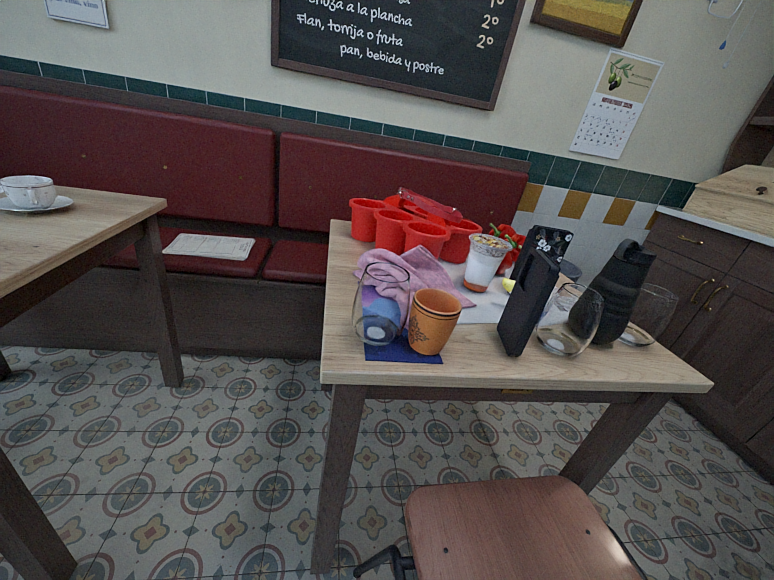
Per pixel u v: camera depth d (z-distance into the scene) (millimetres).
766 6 1345
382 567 824
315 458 1056
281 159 1324
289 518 888
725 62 1438
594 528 562
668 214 1704
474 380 463
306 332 1342
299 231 1537
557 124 1486
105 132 1197
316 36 1203
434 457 1131
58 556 660
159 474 931
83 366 1224
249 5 1150
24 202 678
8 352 1220
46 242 594
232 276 1168
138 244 920
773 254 1279
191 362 1335
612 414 653
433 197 1478
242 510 886
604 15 1280
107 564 738
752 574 947
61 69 1169
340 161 1352
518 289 525
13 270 499
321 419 1194
